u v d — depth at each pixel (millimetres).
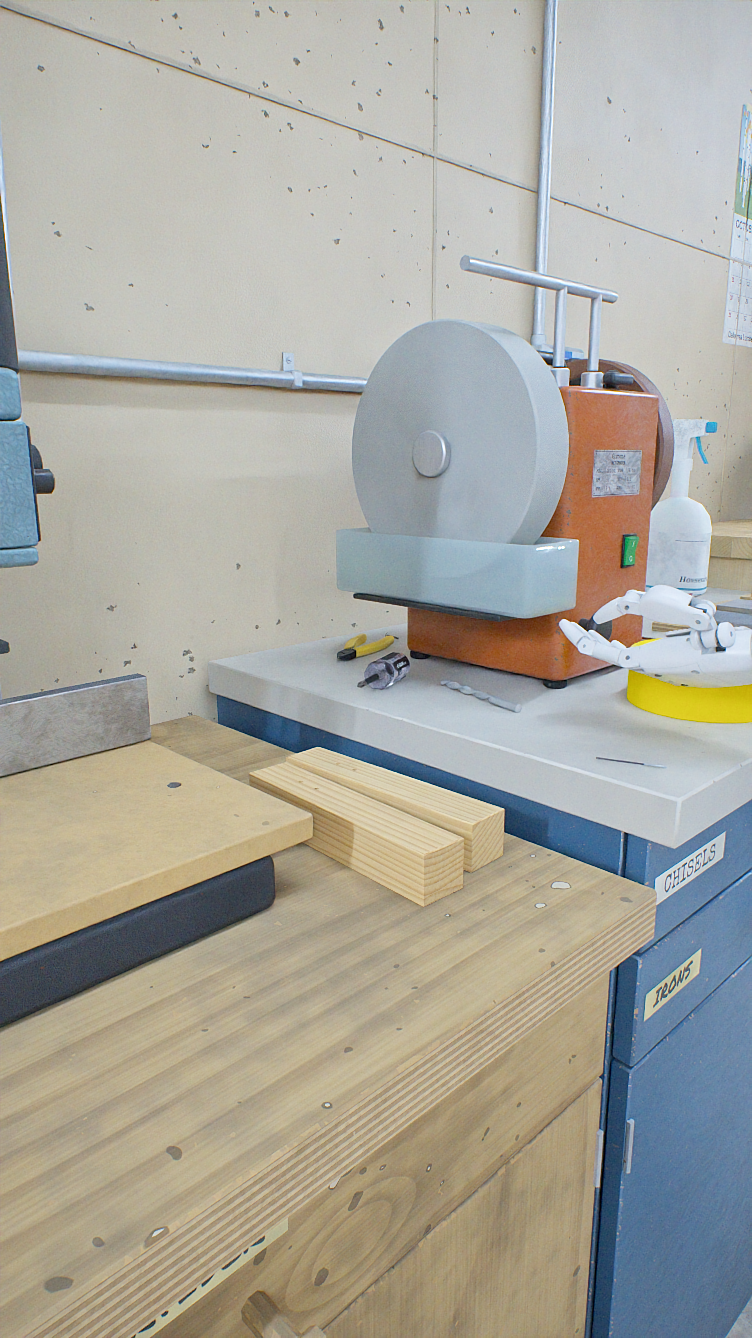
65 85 783
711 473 1806
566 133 1286
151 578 932
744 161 1670
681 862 656
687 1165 785
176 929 502
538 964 493
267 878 545
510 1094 536
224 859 518
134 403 883
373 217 1058
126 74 820
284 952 507
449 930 529
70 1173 351
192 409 931
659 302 1548
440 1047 429
